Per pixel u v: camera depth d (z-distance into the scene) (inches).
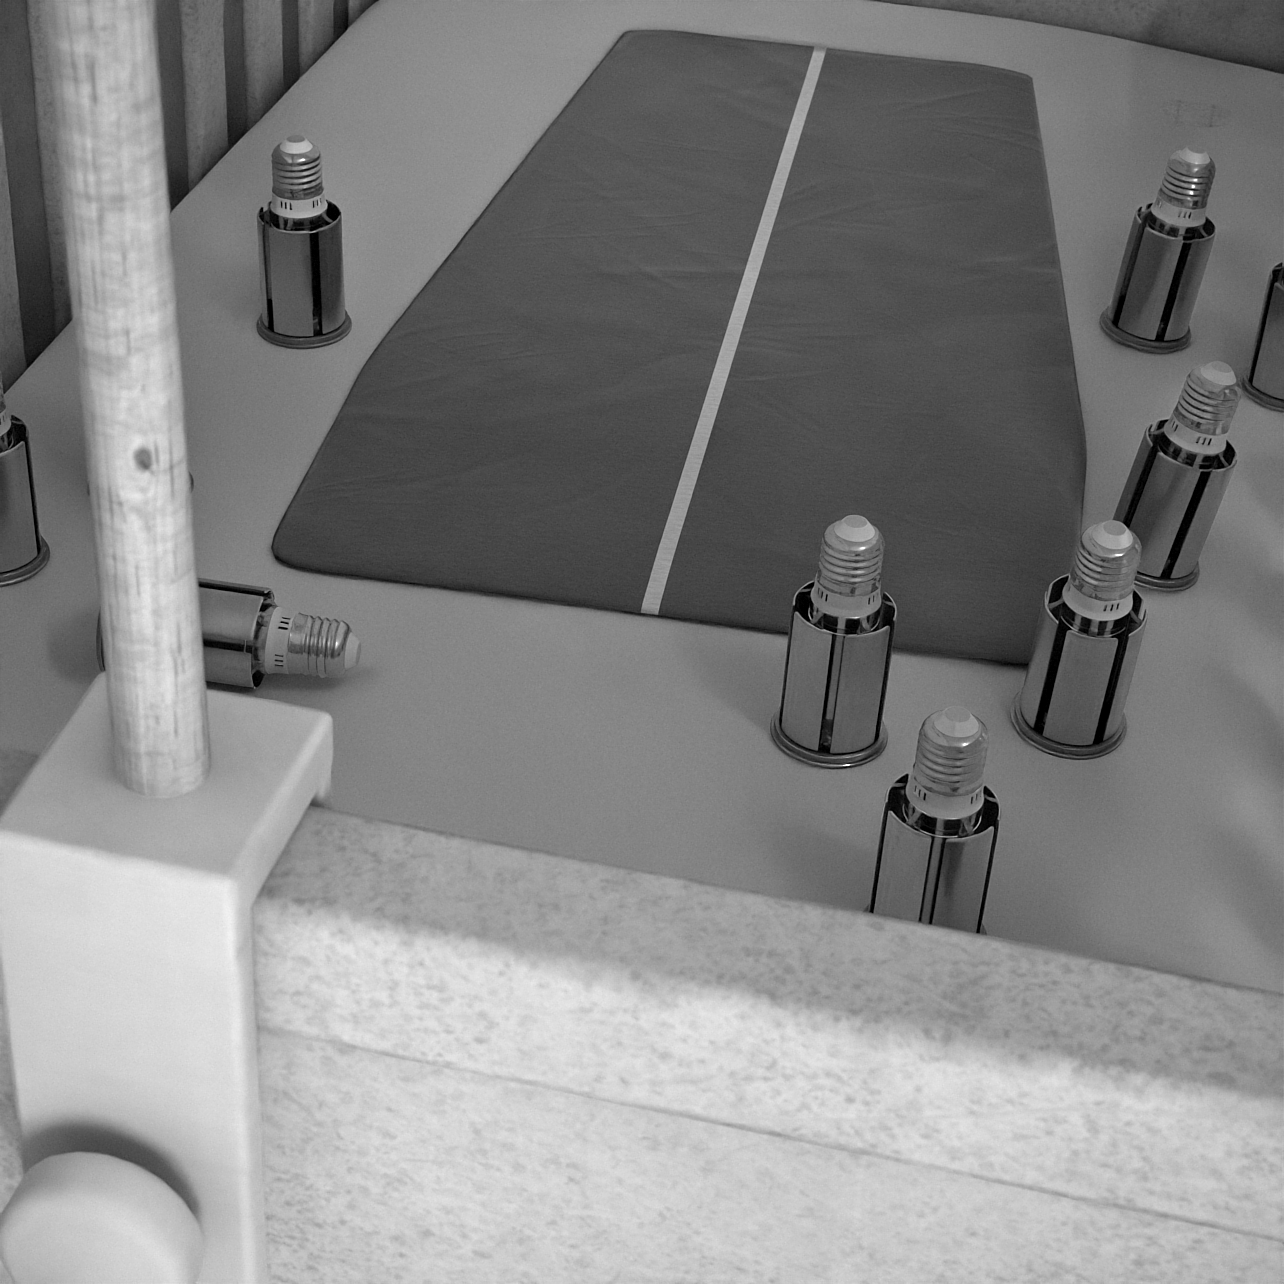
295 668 46.07
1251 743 46.80
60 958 24.21
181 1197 25.60
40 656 47.30
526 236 60.81
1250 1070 22.83
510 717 46.29
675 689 47.18
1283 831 44.86
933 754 39.70
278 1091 26.21
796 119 66.70
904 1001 23.34
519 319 57.51
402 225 61.71
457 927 23.88
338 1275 27.49
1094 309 59.80
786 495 52.12
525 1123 25.63
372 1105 26.00
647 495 51.89
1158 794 45.49
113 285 21.09
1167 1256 24.57
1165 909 43.04
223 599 45.79
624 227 61.34
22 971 24.42
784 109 67.19
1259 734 47.04
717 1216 25.69
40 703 46.16
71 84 20.15
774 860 43.48
